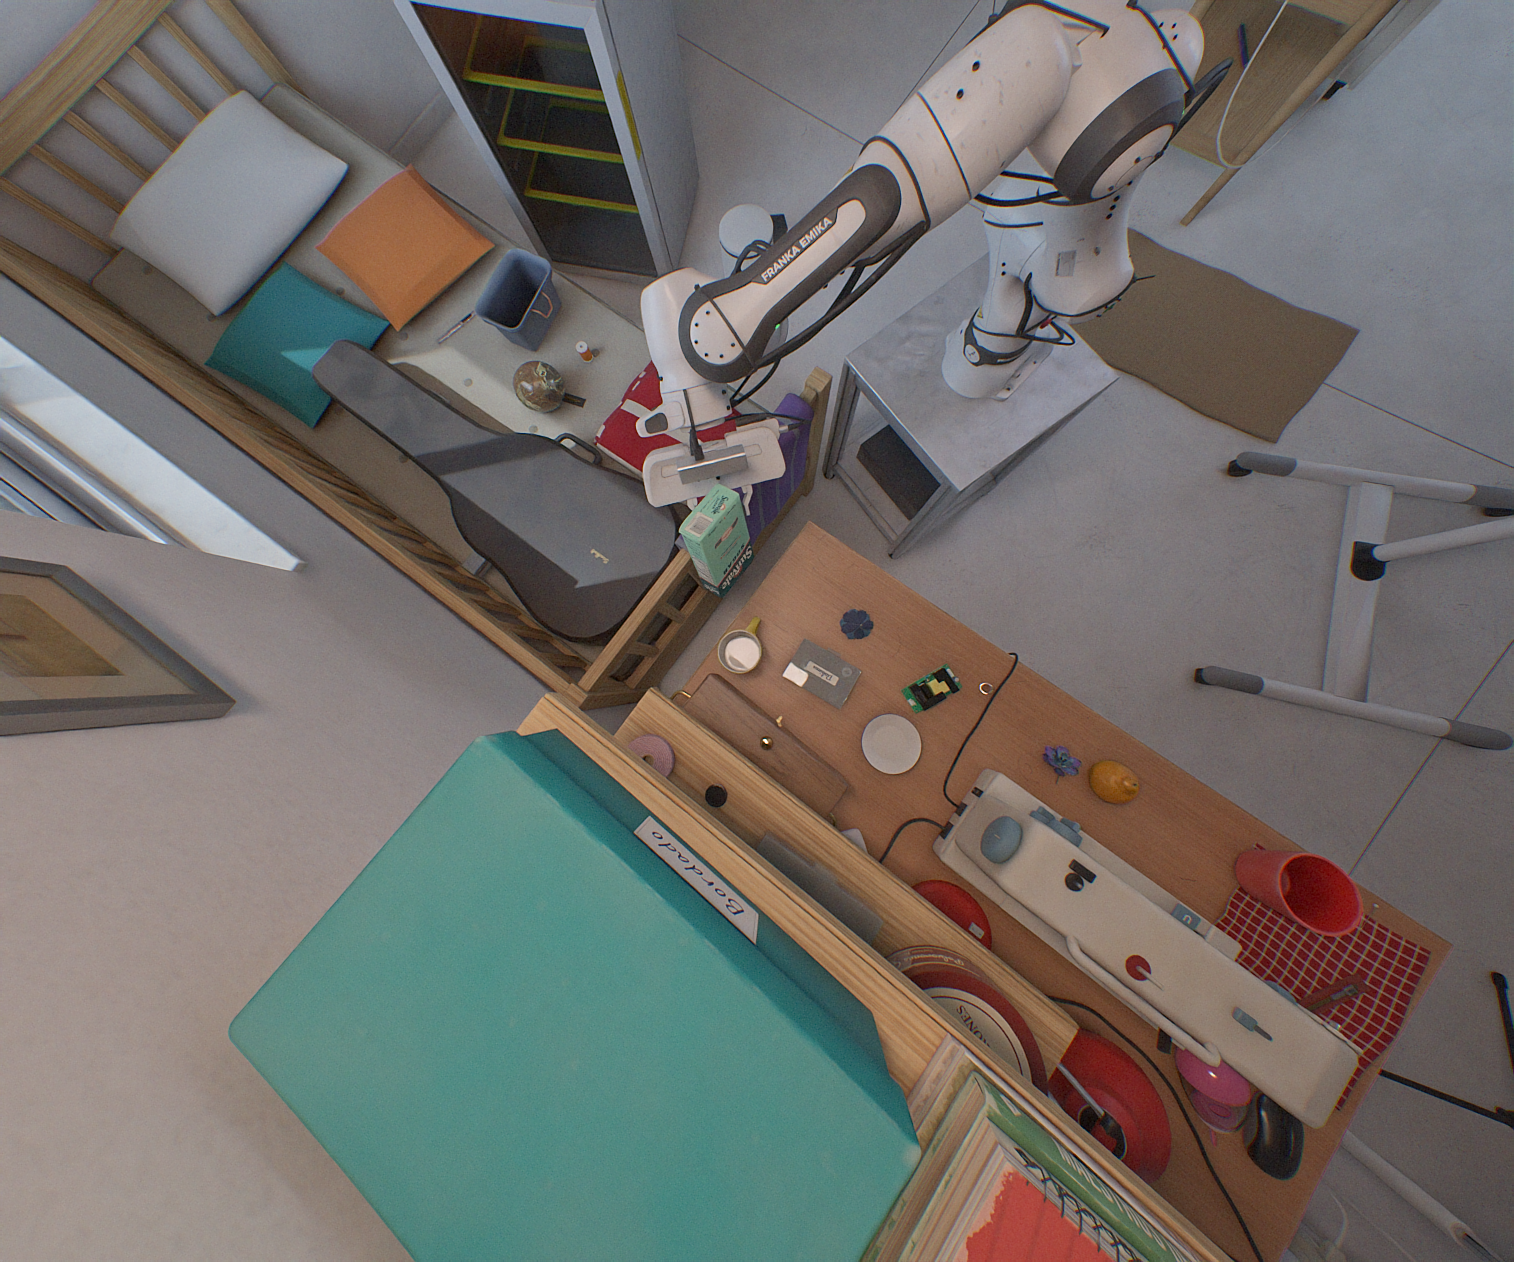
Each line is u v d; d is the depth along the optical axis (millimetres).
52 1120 248
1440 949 973
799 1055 260
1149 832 1024
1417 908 1635
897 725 1072
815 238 570
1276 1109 936
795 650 1120
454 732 742
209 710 481
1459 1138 1561
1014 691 1077
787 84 2197
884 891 653
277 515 1078
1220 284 1939
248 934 351
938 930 643
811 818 671
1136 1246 293
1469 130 1962
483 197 2223
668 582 1202
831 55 2200
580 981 272
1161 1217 326
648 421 753
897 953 634
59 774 371
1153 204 2009
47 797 355
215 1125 273
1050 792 1045
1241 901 998
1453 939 1621
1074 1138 333
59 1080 258
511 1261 258
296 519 1129
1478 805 1663
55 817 347
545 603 1345
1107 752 1049
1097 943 746
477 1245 260
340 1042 276
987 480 1751
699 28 2263
